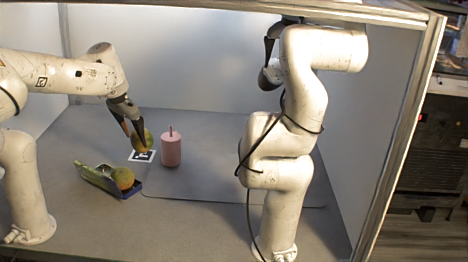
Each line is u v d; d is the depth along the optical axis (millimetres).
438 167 2045
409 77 698
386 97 869
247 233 1051
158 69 1643
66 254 923
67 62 744
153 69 1644
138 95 1704
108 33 1566
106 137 1463
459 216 2301
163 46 1593
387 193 809
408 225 2205
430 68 669
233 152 1434
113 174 1146
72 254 924
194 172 1291
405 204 2155
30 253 912
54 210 1064
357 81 1084
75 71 750
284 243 924
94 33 1566
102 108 1690
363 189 978
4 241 899
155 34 1568
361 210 979
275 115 769
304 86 677
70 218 1041
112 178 1144
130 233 1014
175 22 1542
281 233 905
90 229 1011
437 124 1915
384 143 865
